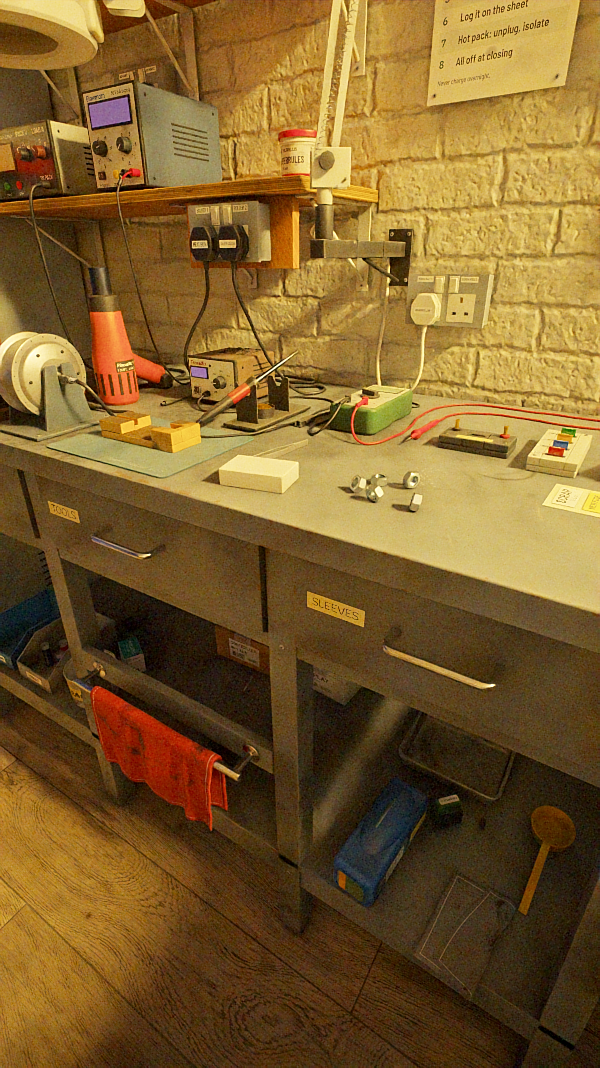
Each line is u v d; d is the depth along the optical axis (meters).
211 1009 0.904
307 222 1.086
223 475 0.657
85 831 1.184
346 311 1.116
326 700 1.229
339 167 0.736
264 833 0.948
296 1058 0.848
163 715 1.193
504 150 0.865
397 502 0.614
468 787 0.987
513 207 0.889
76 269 1.462
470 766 1.067
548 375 0.957
